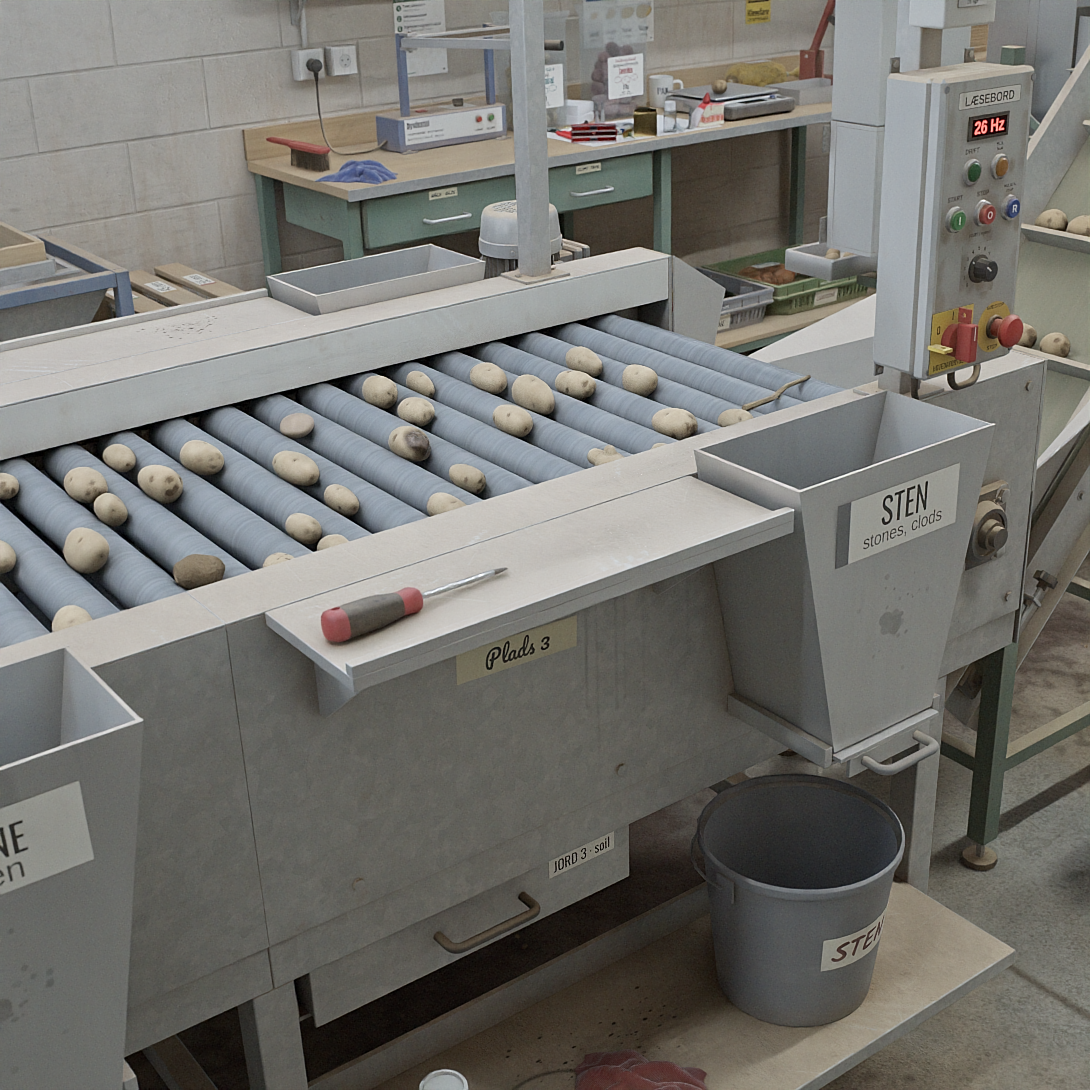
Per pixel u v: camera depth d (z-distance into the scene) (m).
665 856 2.840
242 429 2.195
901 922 2.239
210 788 1.501
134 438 2.161
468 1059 2.011
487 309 2.491
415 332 2.422
